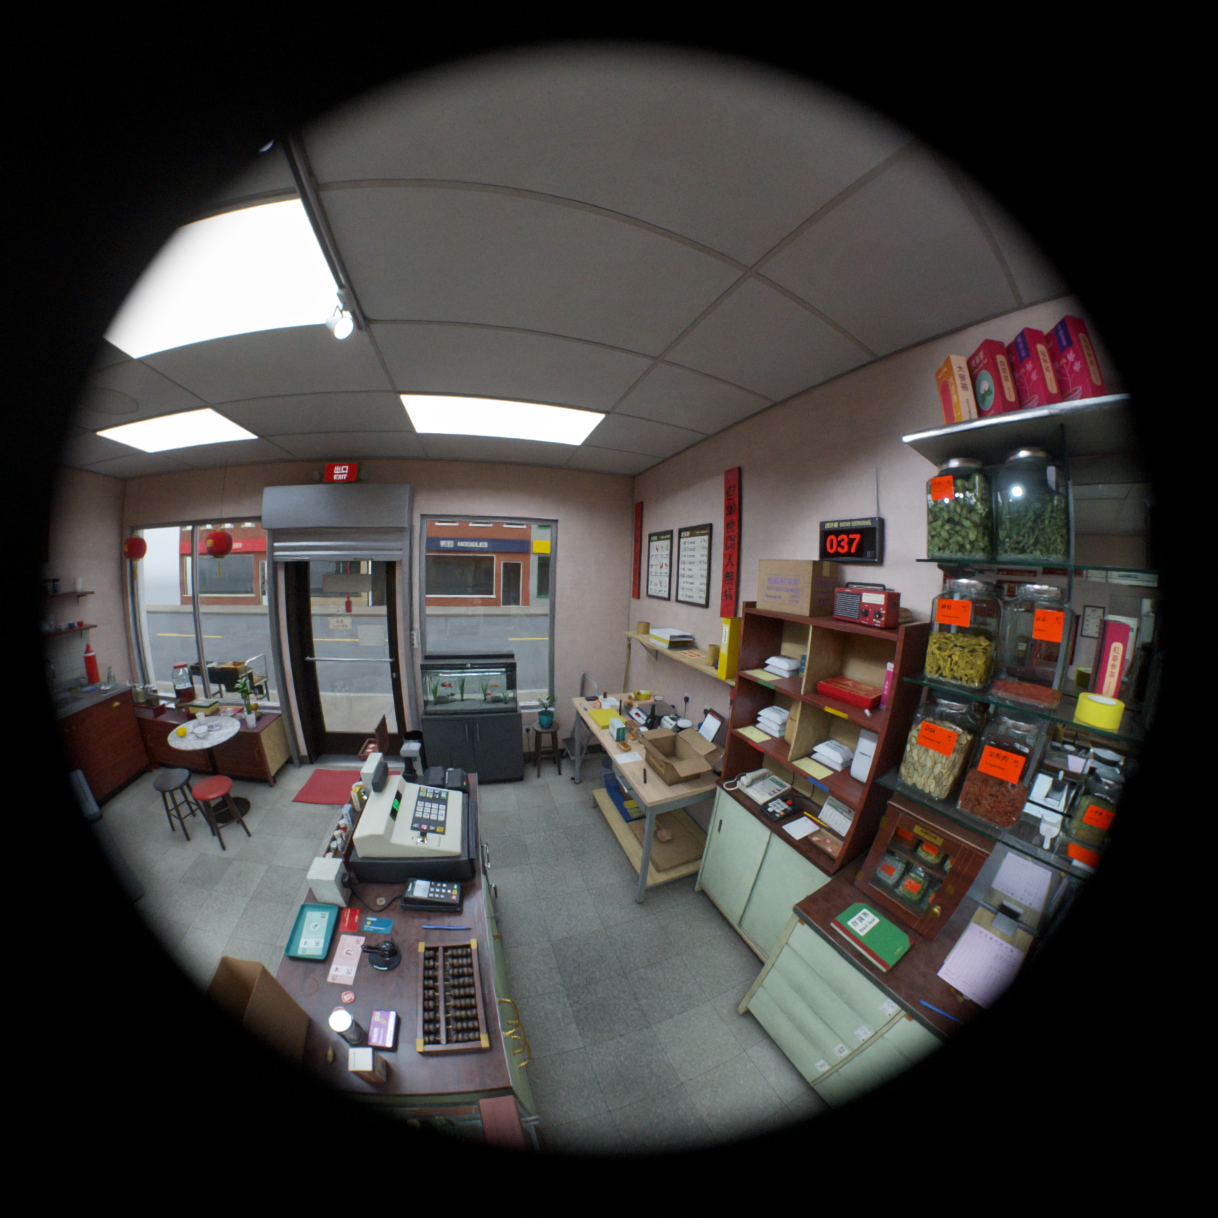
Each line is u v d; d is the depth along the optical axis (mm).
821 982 575
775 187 412
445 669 2538
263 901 991
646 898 1611
